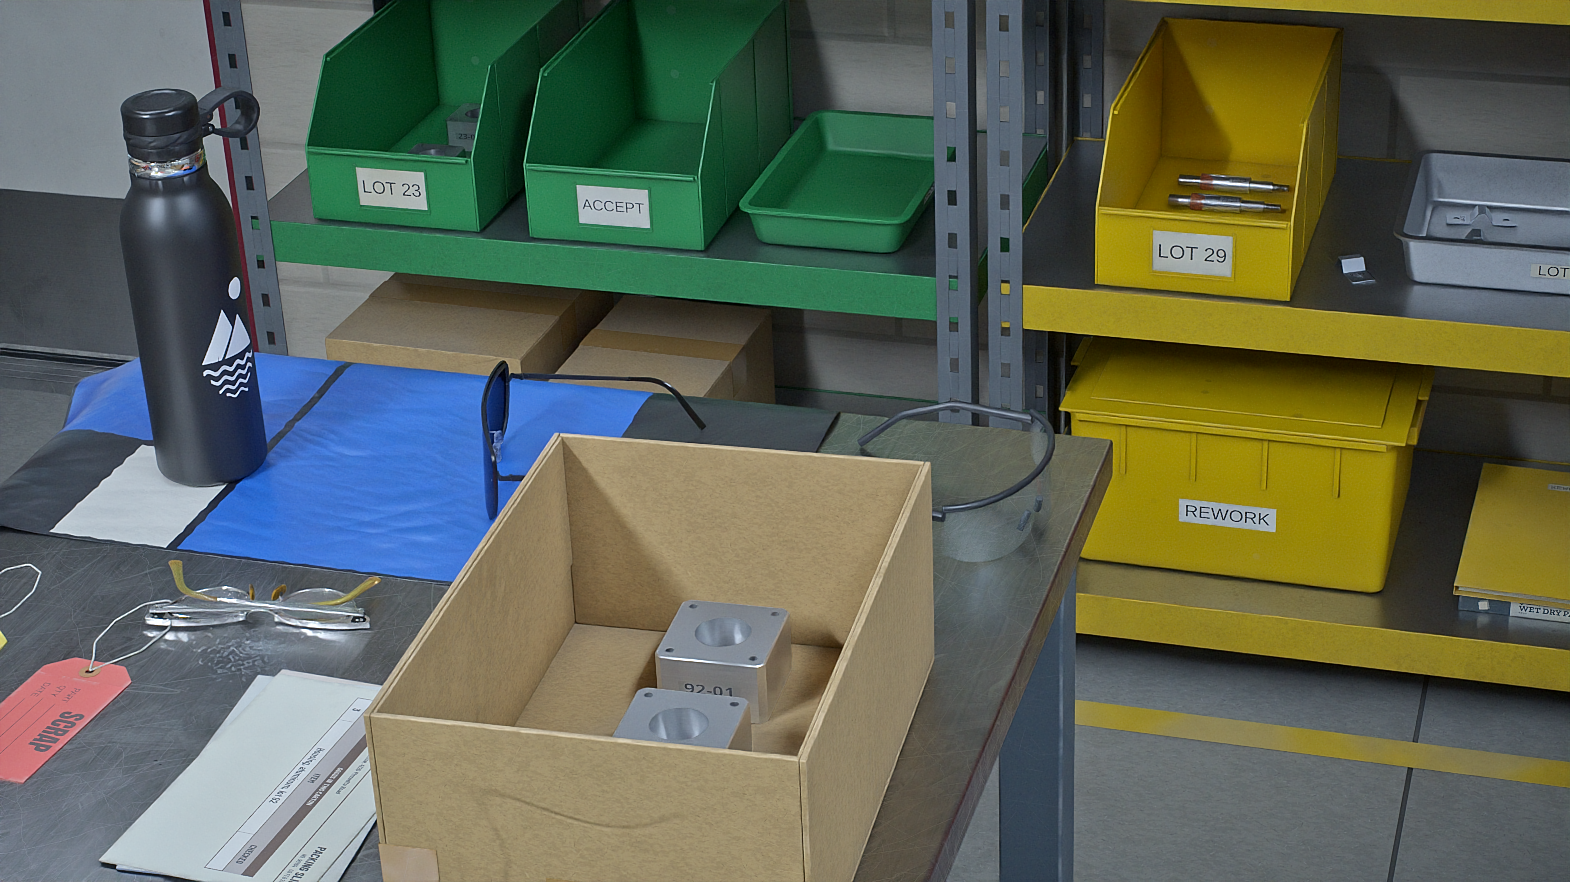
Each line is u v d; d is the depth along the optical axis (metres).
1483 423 3.430
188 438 1.813
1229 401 3.147
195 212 1.752
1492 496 3.281
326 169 3.238
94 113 3.911
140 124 1.727
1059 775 1.904
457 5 3.513
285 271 3.846
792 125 3.452
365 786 1.516
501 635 1.521
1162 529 3.202
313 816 1.493
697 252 3.146
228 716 1.585
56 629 1.683
